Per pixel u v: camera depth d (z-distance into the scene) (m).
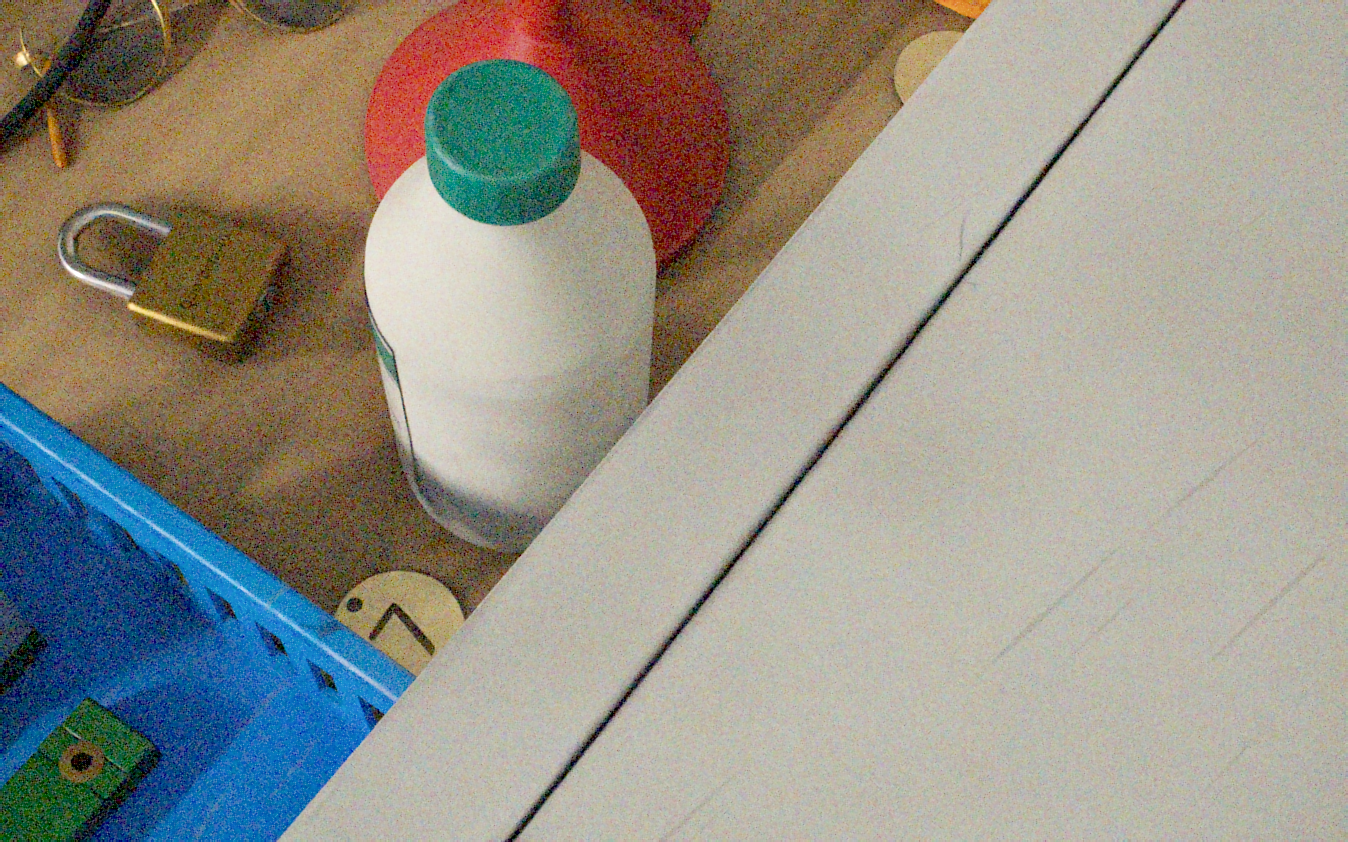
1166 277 0.265
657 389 0.656
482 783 0.232
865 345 0.257
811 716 0.239
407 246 0.504
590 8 0.634
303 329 0.651
